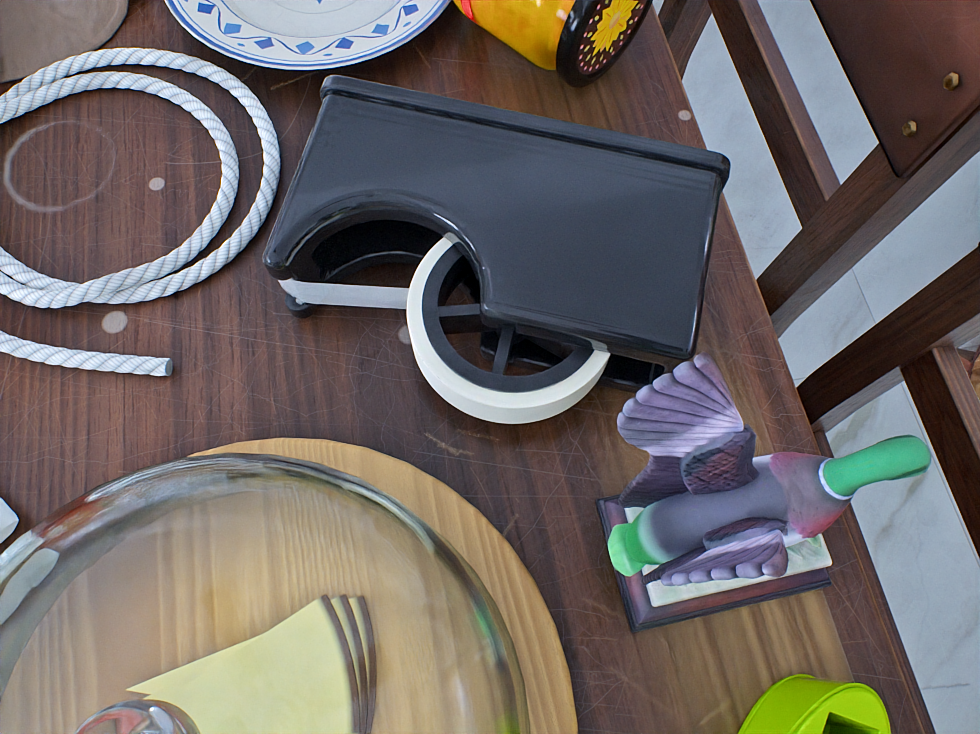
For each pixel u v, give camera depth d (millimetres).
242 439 379
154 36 475
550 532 366
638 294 342
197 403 385
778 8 1532
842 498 265
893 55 494
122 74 451
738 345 406
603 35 433
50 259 414
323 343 400
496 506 370
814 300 668
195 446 377
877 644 350
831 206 585
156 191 432
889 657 348
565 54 415
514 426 385
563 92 467
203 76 464
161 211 427
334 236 396
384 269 417
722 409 229
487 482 374
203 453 358
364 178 360
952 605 1101
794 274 640
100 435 378
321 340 400
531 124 369
